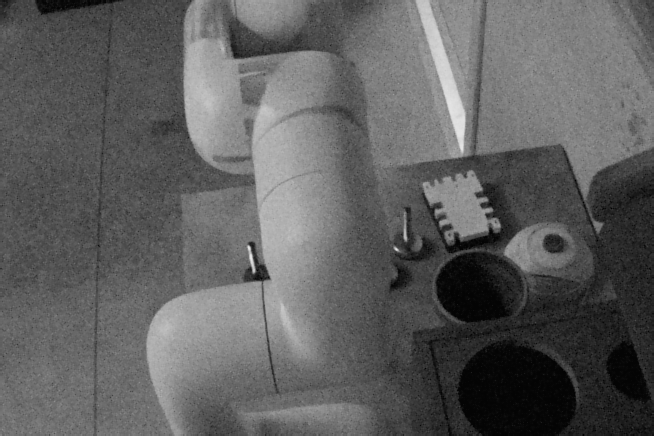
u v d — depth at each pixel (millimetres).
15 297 2144
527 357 967
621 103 1062
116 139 2449
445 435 846
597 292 1167
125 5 2816
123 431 1911
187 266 1232
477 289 1135
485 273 1116
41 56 2692
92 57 2670
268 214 567
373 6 2731
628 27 514
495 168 1308
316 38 681
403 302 1177
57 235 2255
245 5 676
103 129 2477
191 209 1293
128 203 2306
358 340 584
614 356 997
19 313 2114
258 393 620
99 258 2203
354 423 769
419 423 967
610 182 798
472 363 959
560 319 916
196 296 623
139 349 2037
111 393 1970
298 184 560
